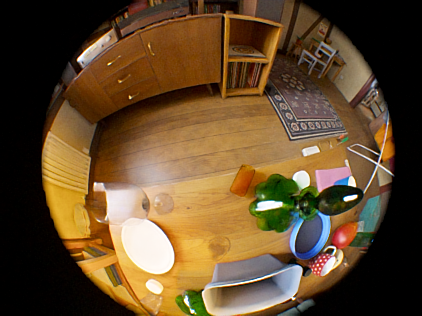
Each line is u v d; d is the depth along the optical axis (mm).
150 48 408
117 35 235
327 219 250
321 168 340
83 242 295
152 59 512
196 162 823
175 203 308
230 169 805
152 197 312
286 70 1352
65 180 318
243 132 908
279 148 861
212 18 333
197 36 446
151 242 253
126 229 254
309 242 243
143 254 233
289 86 1170
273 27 408
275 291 126
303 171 315
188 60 607
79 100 425
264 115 975
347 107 1212
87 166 616
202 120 949
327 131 936
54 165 225
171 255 236
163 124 943
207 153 846
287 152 849
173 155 842
